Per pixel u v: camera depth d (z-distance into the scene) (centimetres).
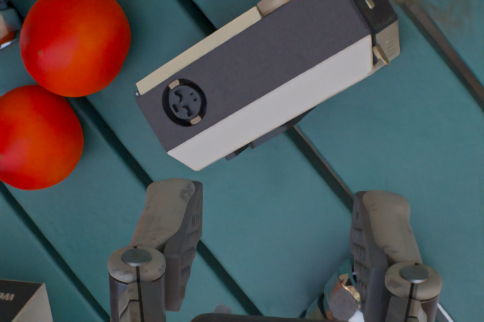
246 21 34.3
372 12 34.3
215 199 44.2
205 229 44.9
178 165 44.4
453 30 37.0
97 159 46.2
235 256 44.7
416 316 15.5
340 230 42.0
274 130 35.9
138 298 15.7
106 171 46.2
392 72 38.7
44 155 42.2
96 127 45.8
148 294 15.9
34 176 42.7
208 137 36.4
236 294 45.9
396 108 39.1
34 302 51.1
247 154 42.7
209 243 45.1
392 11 37.3
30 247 50.0
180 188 19.7
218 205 44.2
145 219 18.6
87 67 39.7
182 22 41.9
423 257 40.8
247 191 43.3
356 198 20.0
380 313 17.0
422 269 16.7
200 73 35.7
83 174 46.9
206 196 44.3
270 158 42.3
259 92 34.9
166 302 17.7
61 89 40.6
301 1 33.1
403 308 15.7
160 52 42.8
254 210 43.5
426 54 37.8
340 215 41.8
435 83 38.0
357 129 40.1
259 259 44.3
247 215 43.7
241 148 39.0
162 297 17.0
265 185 42.8
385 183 40.4
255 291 44.9
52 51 39.2
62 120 42.9
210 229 44.8
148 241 17.6
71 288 49.7
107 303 49.0
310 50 33.6
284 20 33.6
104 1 40.3
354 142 40.4
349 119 40.1
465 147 38.4
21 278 51.0
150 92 36.8
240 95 35.3
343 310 38.1
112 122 45.1
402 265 16.9
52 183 43.9
